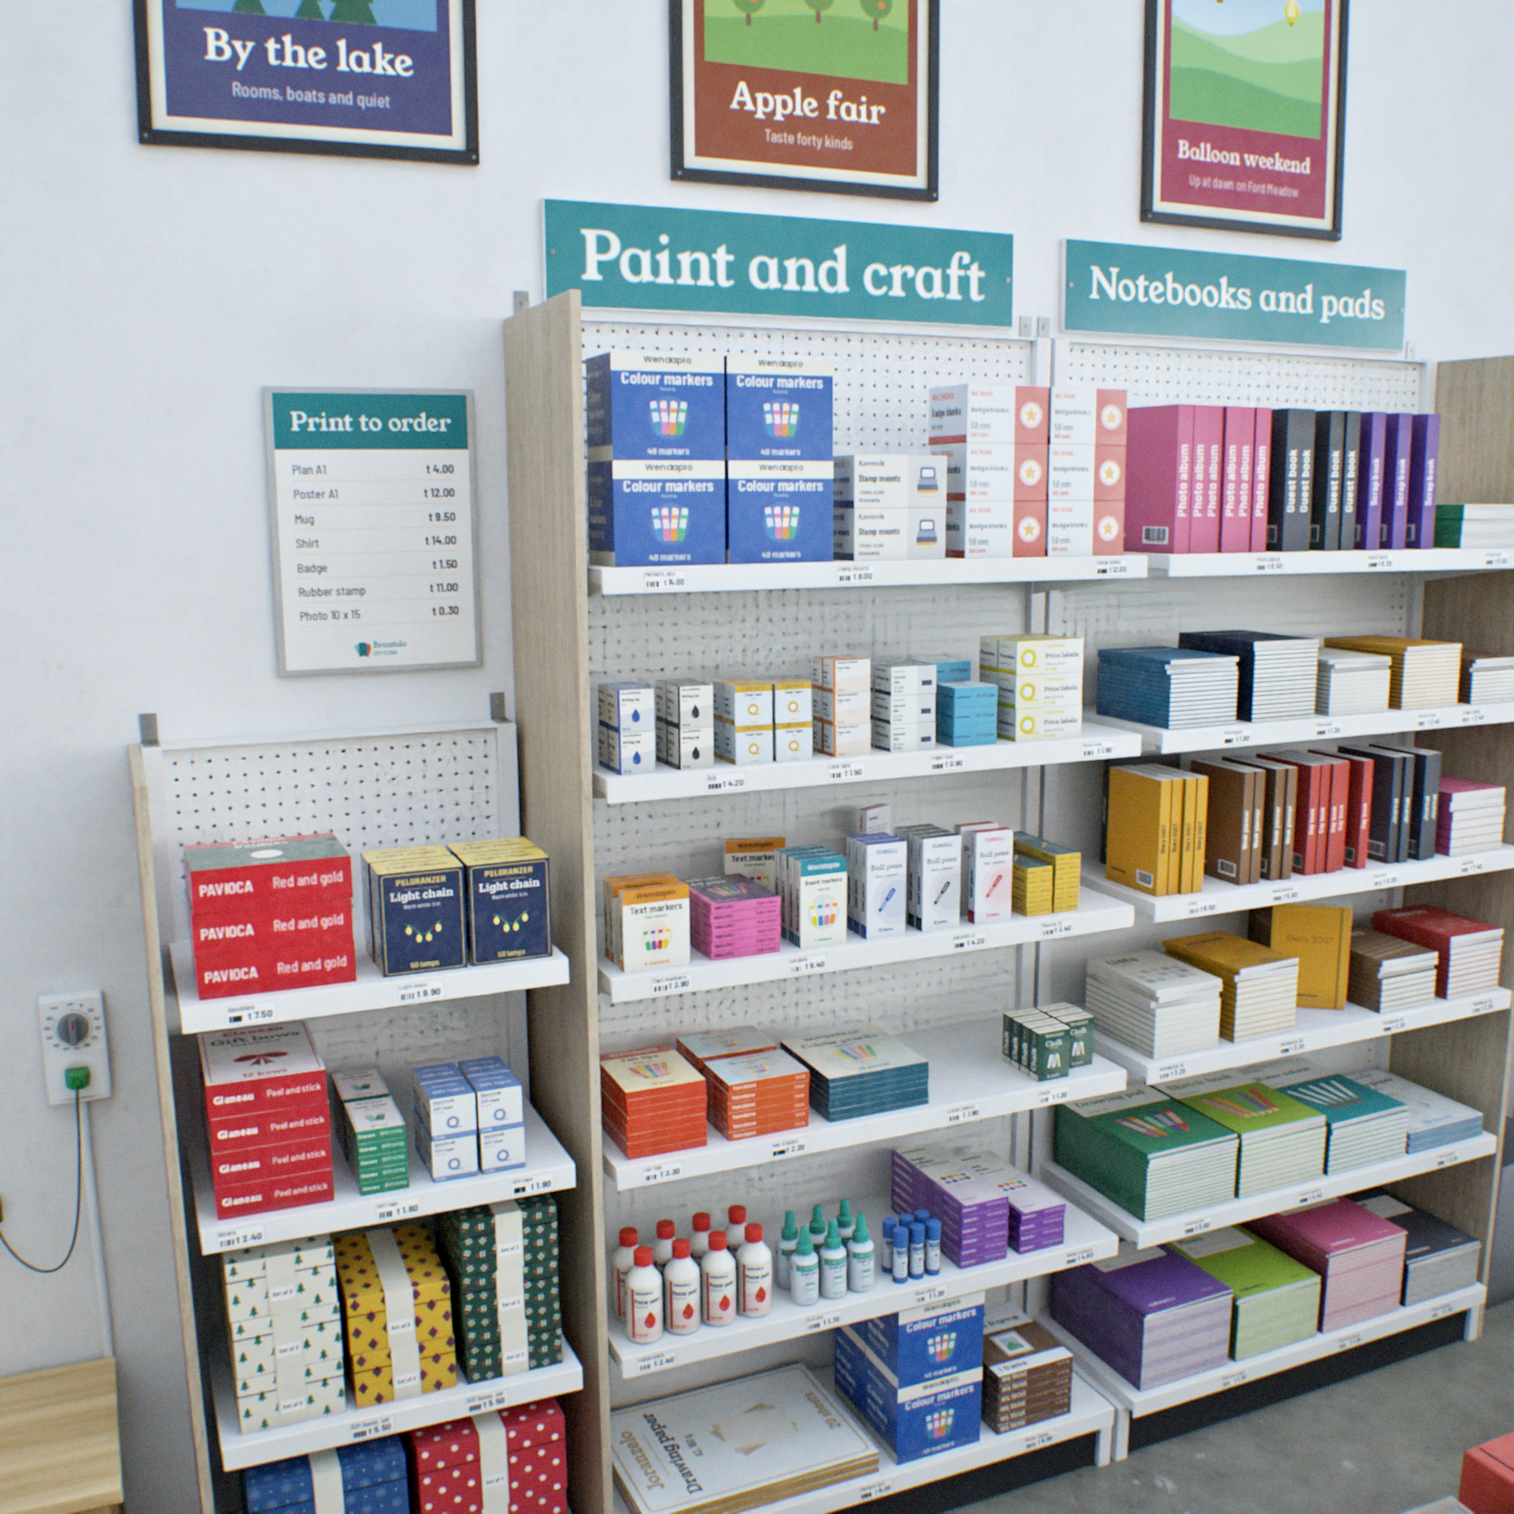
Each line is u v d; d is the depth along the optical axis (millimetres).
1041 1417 2691
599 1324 2302
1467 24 3069
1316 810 2754
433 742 2384
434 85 2258
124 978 2291
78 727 2209
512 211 2345
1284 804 2720
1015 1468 2705
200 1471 2082
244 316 2211
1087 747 2486
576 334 2046
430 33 2243
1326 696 2719
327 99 2200
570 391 2063
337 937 2052
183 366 2188
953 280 2660
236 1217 2056
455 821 2419
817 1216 2530
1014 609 2784
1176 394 2856
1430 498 2747
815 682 2354
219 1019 1985
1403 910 3143
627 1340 2366
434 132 2269
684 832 2585
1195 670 2579
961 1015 2910
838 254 2564
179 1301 2168
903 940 2400
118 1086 2312
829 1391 2798
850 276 2579
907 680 2351
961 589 2731
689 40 2405
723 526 2186
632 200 2419
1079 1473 2760
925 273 2636
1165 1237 2735
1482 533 2813
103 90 2085
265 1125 2052
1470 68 3090
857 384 2583
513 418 2346
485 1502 2267
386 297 2290
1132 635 2902
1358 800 2796
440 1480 2232
